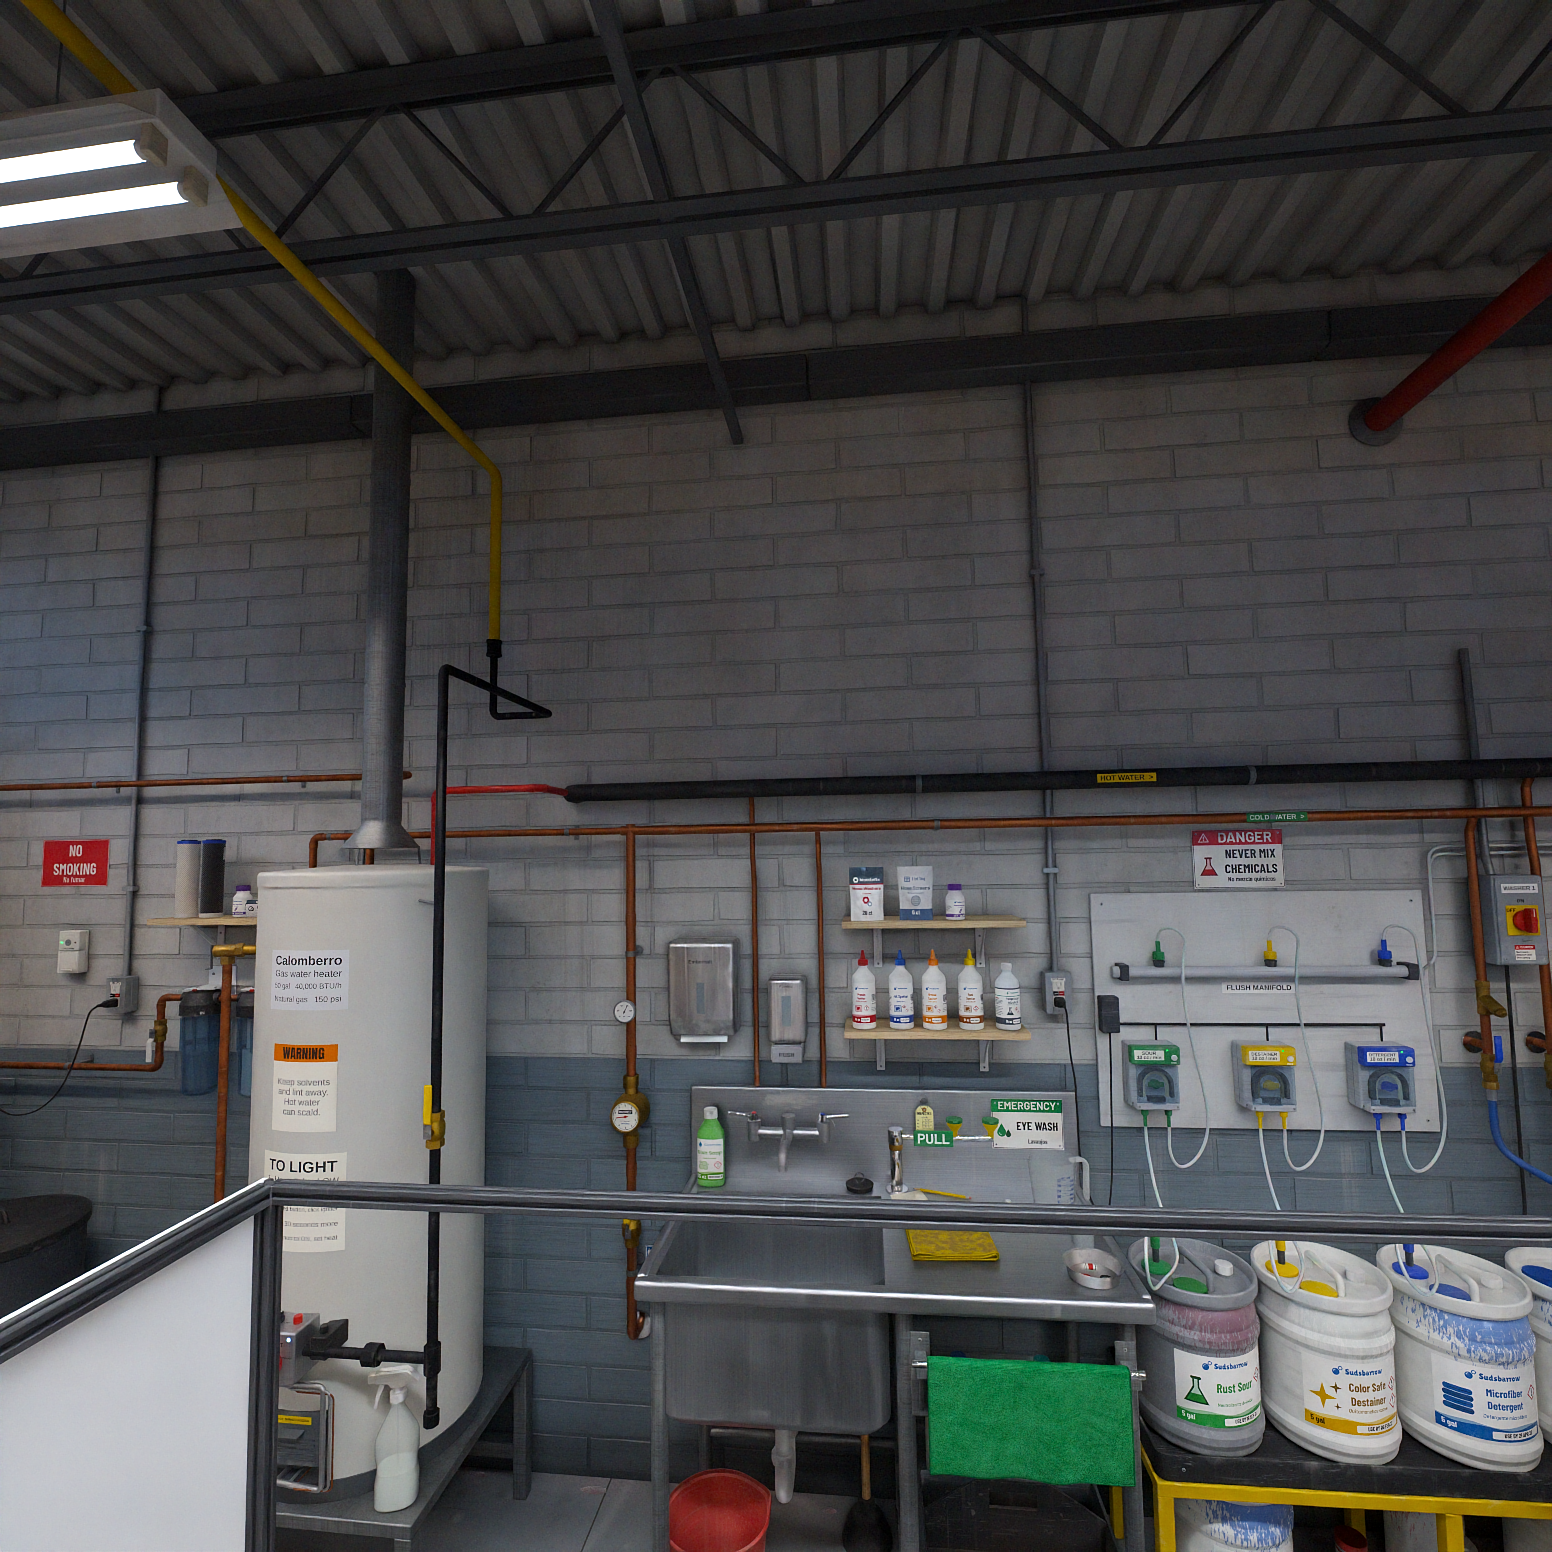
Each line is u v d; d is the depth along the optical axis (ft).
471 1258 6.587
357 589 8.549
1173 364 7.578
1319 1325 5.818
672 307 8.052
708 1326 5.669
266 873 6.229
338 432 8.532
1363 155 4.809
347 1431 5.750
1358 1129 6.952
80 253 7.014
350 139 5.567
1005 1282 5.576
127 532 8.941
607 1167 7.727
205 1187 8.194
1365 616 7.333
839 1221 2.443
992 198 5.108
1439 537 7.315
